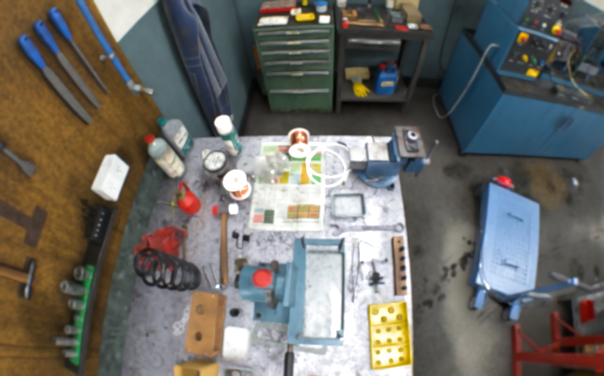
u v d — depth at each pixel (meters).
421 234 1.705
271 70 1.967
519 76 1.332
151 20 0.883
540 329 1.168
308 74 1.943
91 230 0.573
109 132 0.703
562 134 1.496
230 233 0.906
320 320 0.728
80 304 0.487
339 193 0.928
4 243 0.327
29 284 0.363
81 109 0.559
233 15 1.857
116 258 0.722
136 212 0.871
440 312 1.409
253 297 0.492
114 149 0.732
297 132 1.013
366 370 0.631
